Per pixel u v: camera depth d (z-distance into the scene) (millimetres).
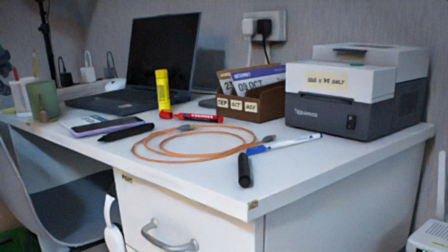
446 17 706
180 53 1087
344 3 859
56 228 1175
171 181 607
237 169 606
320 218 637
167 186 621
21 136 1317
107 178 1447
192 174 600
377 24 822
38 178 1407
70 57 1822
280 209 563
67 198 1347
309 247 647
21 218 1039
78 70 1869
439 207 777
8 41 1629
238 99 851
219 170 607
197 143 738
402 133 729
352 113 675
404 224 872
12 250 1938
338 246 708
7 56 824
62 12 1720
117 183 813
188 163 645
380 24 817
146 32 1184
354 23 861
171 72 1124
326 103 707
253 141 714
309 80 715
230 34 1155
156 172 631
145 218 775
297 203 584
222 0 1126
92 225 1166
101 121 954
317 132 757
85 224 1181
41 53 1735
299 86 737
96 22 1685
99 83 1382
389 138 704
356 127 679
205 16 1201
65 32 1763
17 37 1646
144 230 720
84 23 1765
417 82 722
